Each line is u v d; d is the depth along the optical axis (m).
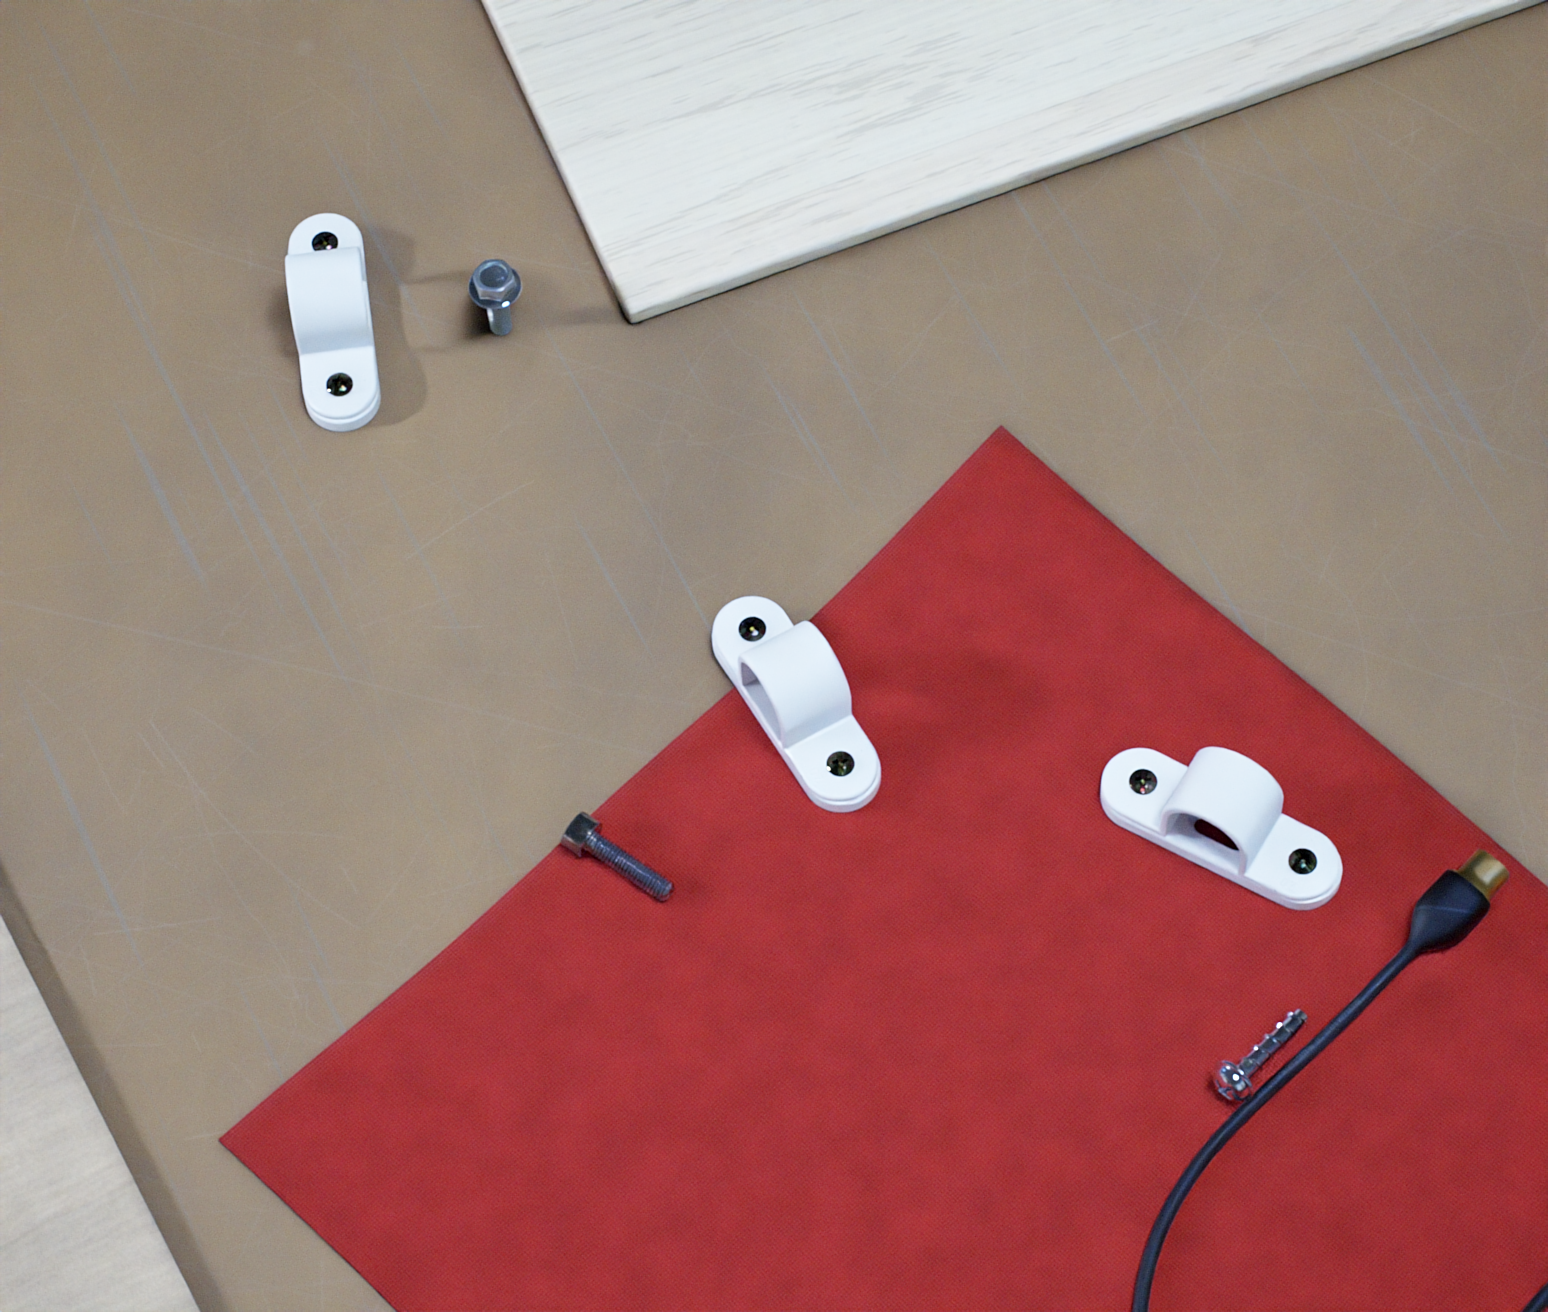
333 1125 1.118
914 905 1.143
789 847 1.151
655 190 1.235
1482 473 1.197
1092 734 1.163
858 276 1.230
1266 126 1.249
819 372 1.216
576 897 1.145
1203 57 1.251
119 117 1.260
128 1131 1.120
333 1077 1.124
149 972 1.140
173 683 1.178
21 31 1.274
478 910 1.146
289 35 1.271
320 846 1.155
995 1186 1.107
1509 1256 1.096
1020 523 1.192
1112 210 1.238
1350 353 1.215
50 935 1.145
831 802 1.151
